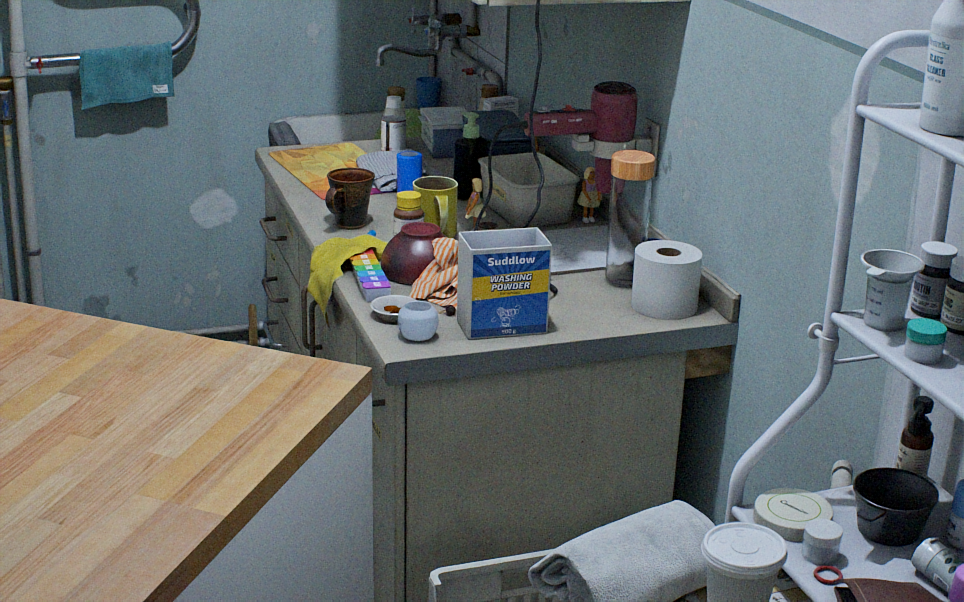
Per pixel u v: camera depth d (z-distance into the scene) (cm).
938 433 176.3
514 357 215.3
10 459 167.0
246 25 355.4
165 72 343.6
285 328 304.0
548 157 298.8
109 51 337.4
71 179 355.2
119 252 367.0
